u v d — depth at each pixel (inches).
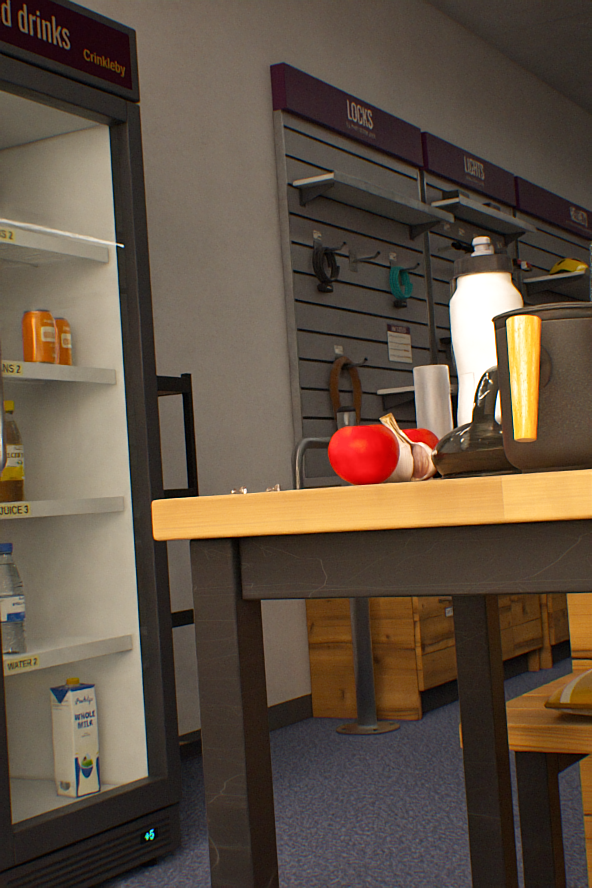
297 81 180.76
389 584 37.74
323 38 193.46
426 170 217.46
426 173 218.19
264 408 171.05
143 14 154.90
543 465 36.49
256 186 173.79
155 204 153.91
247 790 39.75
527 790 62.69
